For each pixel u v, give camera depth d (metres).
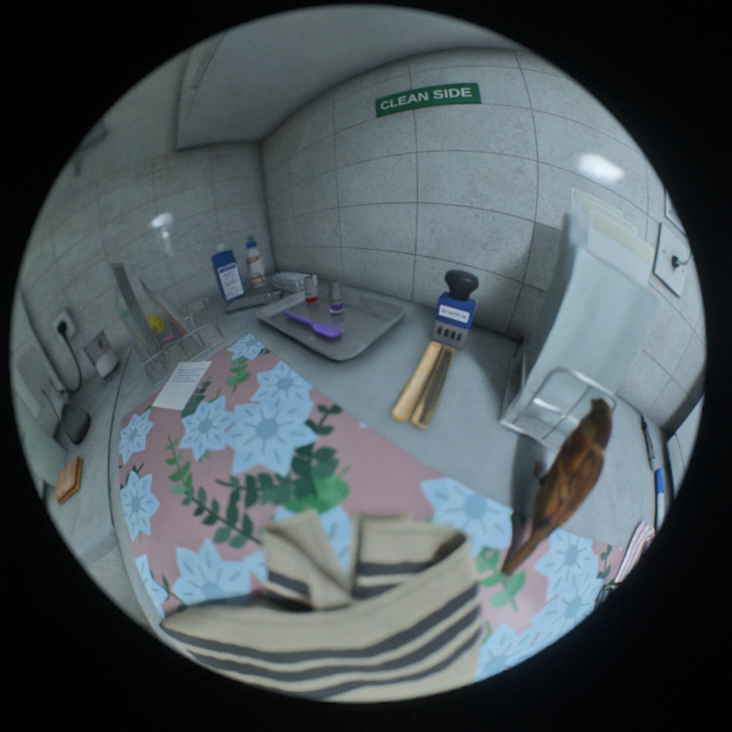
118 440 0.116
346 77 0.121
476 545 0.075
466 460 0.134
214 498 0.105
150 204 0.231
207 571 0.051
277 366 0.241
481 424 0.160
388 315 0.335
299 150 0.324
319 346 0.240
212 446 0.145
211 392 0.203
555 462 0.077
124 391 0.191
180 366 0.242
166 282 0.393
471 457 0.135
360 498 0.118
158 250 0.328
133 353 0.298
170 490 0.097
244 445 0.151
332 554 0.083
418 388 0.203
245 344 0.287
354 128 0.223
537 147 0.082
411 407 0.183
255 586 0.054
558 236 0.143
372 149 0.241
